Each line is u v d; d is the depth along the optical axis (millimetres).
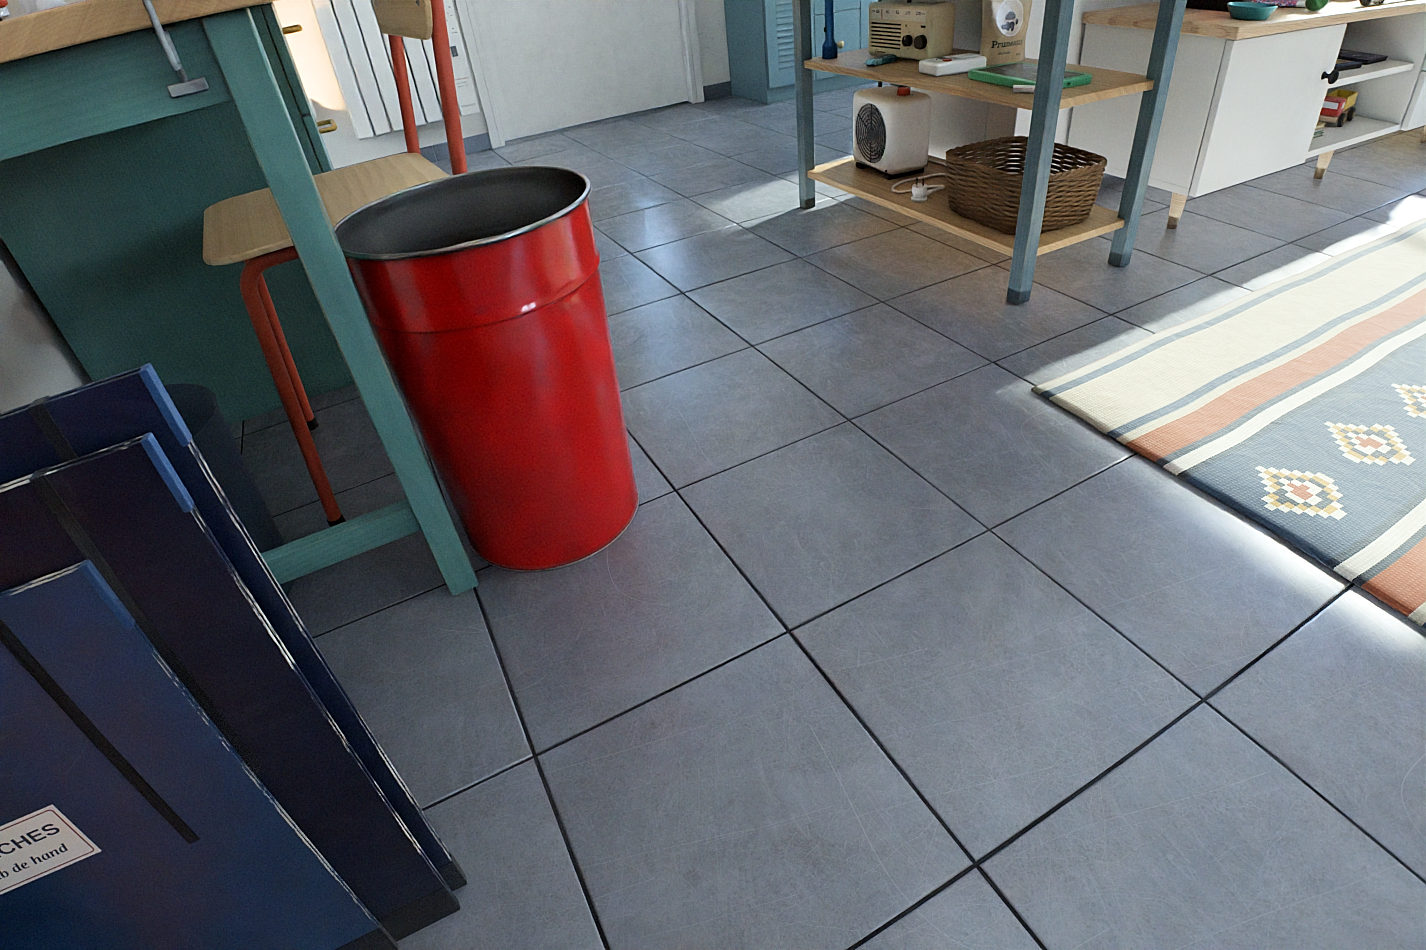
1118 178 2066
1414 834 625
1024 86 1352
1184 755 720
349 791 555
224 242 949
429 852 650
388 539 923
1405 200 1831
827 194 2210
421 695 879
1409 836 624
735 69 3464
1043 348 1374
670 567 1012
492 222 1003
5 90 535
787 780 749
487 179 969
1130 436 1128
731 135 2924
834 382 1349
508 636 941
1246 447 1081
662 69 3400
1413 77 1898
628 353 1518
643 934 644
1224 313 1407
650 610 953
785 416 1276
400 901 633
